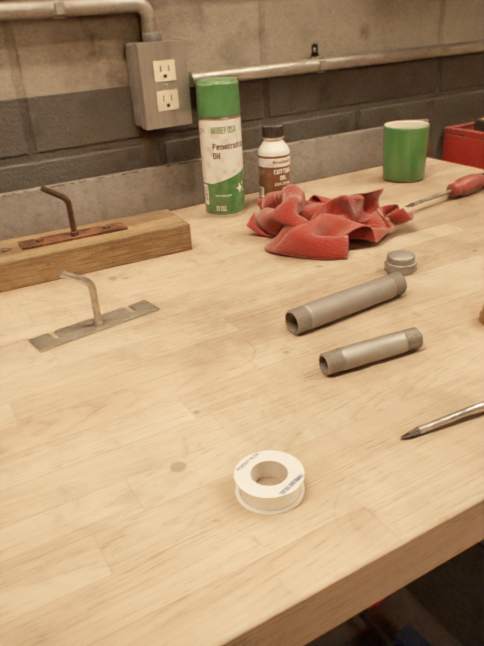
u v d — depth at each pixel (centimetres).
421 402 50.8
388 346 56.1
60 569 37.5
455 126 129.3
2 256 77.0
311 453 45.8
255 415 50.5
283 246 81.2
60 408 53.0
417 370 55.2
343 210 88.9
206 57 98.7
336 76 112.0
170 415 51.2
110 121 94.9
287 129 111.1
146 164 100.3
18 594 36.1
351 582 36.7
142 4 88.5
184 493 42.8
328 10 106.2
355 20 109.6
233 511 41.0
